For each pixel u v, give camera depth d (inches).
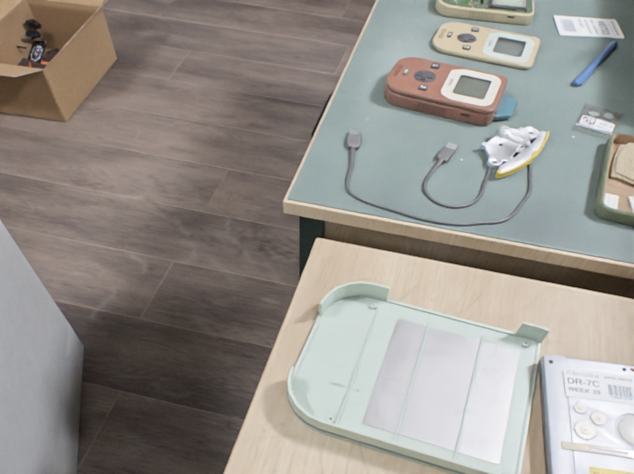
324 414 21.15
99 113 76.60
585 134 31.07
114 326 56.41
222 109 77.86
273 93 80.36
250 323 56.97
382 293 23.90
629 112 32.36
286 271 61.10
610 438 20.16
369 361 22.55
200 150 72.65
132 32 88.88
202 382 52.94
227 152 72.57
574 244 26.22
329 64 85.01
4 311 38.06
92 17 76.09
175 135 74.29
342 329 23.42
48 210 65.65
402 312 24.01
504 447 20.57
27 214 65.19
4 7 76.82
